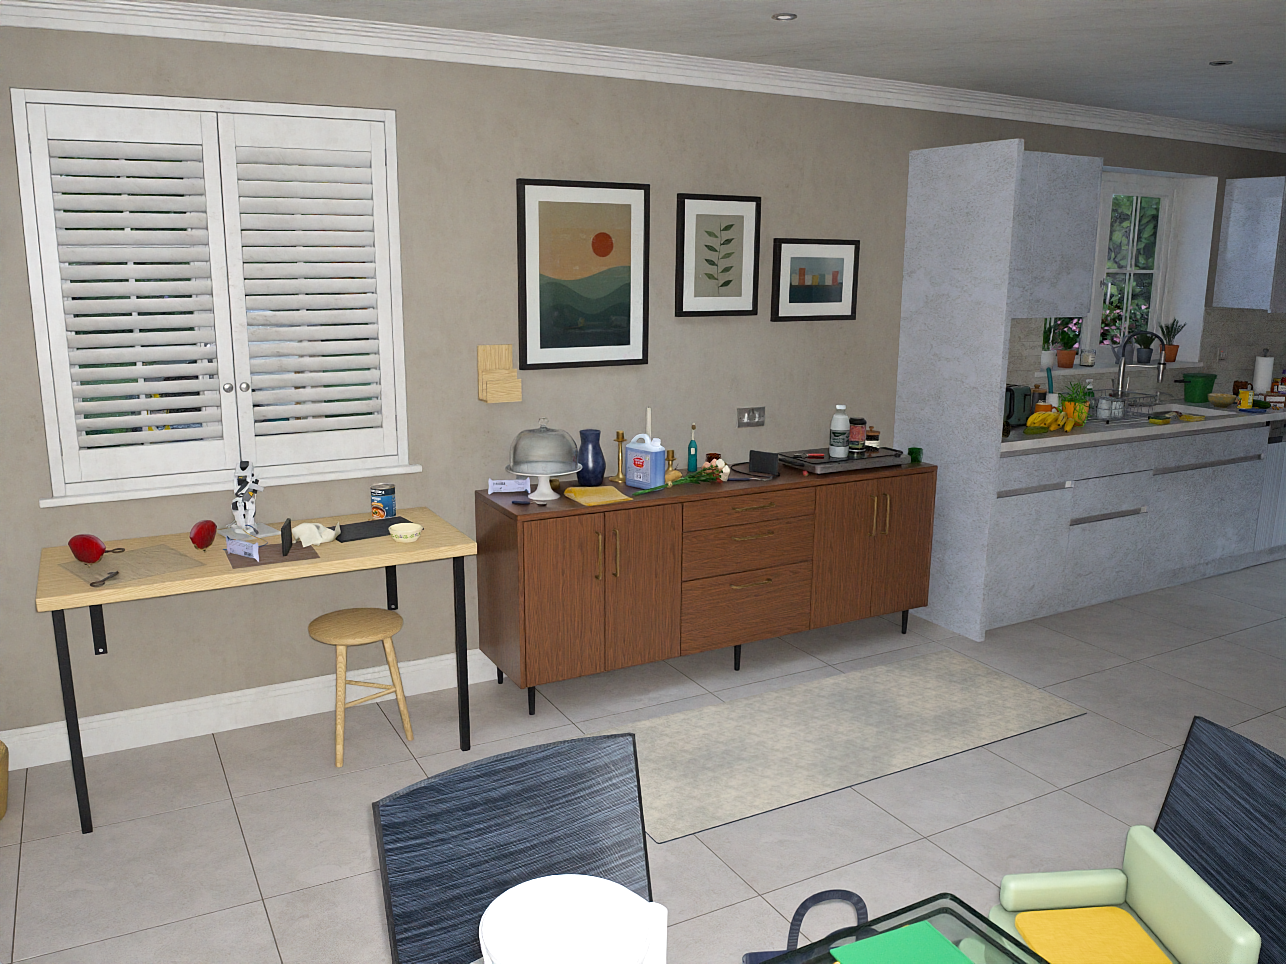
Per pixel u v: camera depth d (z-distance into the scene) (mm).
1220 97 4684
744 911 2704
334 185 3544
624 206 4056
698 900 2750
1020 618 4896
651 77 4019
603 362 4140
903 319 4864
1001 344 4356
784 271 4482
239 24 3270
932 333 4707
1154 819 3146
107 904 2689
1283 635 4720
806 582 4317
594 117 3951
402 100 3596
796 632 4345
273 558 3212
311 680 3840
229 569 3097
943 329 4644
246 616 3686
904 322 4860
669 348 4310
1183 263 6083
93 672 3471
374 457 3802
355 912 2682
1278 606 5125
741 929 2629
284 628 3761
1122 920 1733
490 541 3894
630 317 4168
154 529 3479
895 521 4495
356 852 2958
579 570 3782
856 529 4394
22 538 3288
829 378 4747
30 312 3177
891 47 3757
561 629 3794
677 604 4022
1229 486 5440
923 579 4648
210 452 3525
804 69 4221
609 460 4277
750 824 3128
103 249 3239
